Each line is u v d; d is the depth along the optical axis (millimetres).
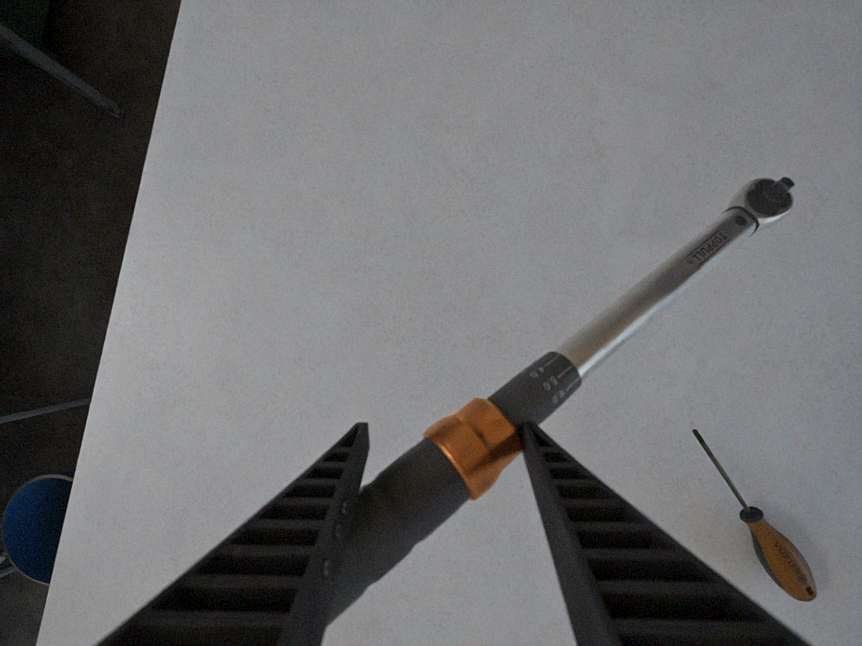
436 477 130
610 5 420
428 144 428
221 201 439
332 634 428
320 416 431
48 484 1095
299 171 435
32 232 1336
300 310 433
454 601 422
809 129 409
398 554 125
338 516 106
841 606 403
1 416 980
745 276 411
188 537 437
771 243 410
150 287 441
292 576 86
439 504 129
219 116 440
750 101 412
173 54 443
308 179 434
